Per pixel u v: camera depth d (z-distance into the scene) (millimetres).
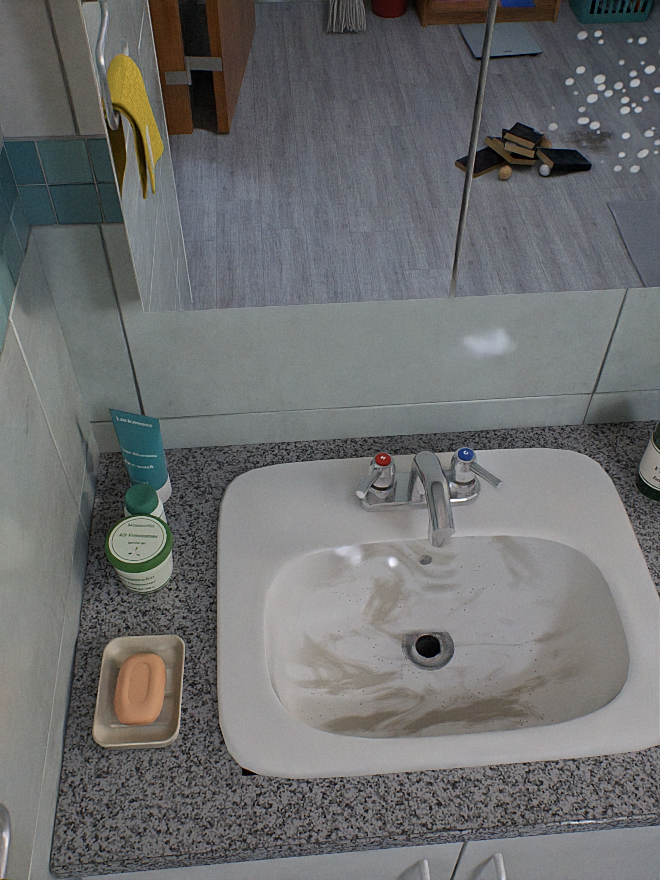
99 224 924
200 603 1035
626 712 934
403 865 970
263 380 1113
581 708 1052
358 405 1163
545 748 908
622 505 1119
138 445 1056
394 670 1110
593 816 879
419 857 953
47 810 851
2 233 815
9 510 785
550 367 1140
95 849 855
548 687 1086
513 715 1064
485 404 1184
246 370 1097
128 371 1081
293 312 1033
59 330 1008
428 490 989
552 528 1092
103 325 1023
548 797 891
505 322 1074
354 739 913
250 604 1017
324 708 1065
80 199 897
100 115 832
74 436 1049
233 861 871
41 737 843
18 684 782
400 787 896
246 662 968
